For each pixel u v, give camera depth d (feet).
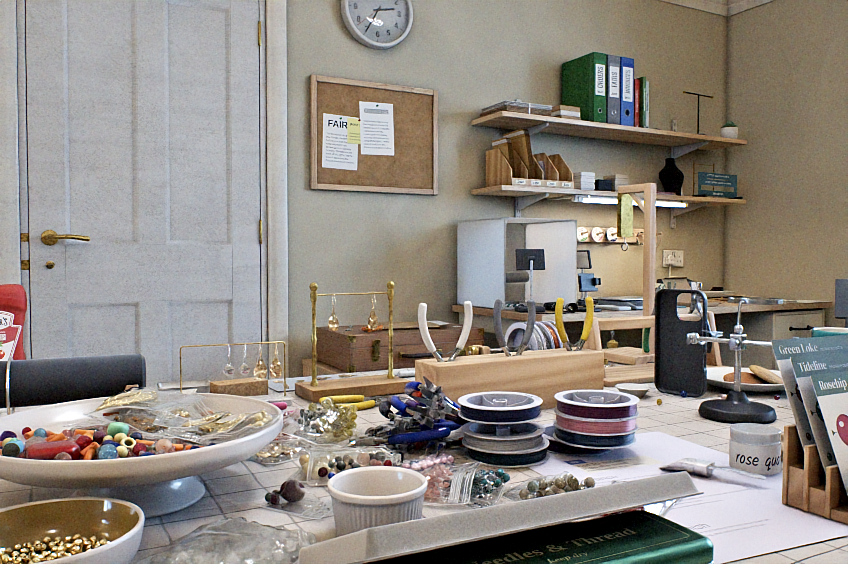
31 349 7.682
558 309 3.171
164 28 8.097
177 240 8.276
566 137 10.886
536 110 9.688
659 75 11.772
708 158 12.392
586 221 11.127
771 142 11.784
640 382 3.658
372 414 2.954
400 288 9.622
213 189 8.454
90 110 7.795
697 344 3.312
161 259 8.161
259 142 8.687
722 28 12.460
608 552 1.214
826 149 10.943
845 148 10.677
